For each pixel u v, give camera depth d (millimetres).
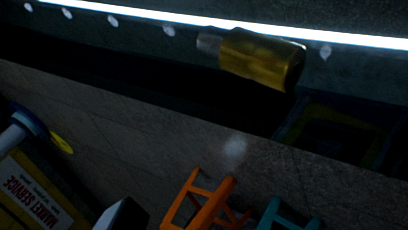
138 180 3820
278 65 115
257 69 118
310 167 2027
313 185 2130
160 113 2556
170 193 3557
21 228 4884
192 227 2493
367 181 1850
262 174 2360
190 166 2883
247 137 2165
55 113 3787
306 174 2093
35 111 4103
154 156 3146
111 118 3092
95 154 4010
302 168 2075
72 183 5313
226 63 124
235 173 2552
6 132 4251
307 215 2400
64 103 3450
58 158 5005
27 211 4881
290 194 2338
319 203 2225
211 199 2567
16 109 4238
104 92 2819
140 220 99
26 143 4672
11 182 4652
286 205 2463
